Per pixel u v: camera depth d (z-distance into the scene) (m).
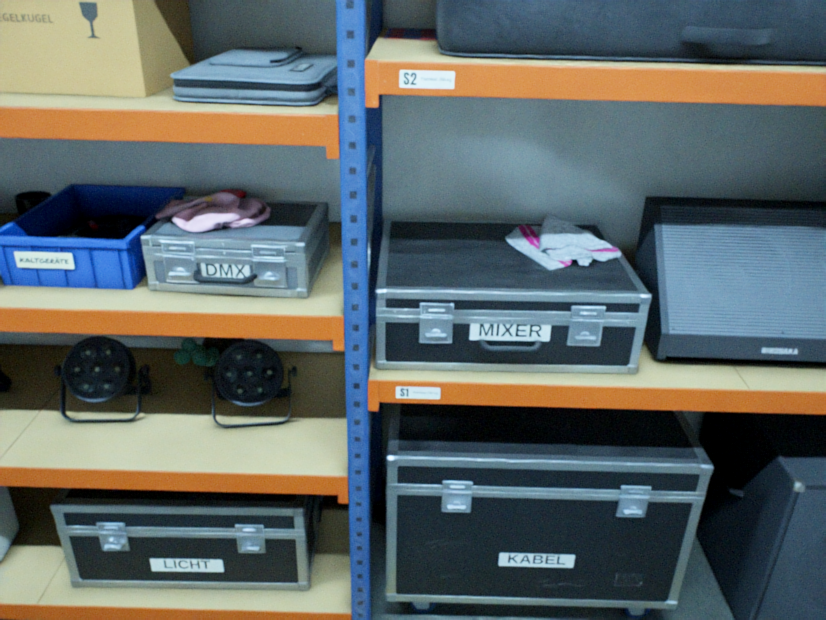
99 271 1.609
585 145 1.962
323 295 1.624
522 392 1.617
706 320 1.660
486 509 1.825
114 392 1.862
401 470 1.772
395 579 1.939
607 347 1.622
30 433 1.854
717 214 1.757
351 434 1.675
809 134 1.940
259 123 1.352
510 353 1.628
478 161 1.986
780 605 1.961
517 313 1.579
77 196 1.935
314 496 2.126
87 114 1.349
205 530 1.910
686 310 1.668
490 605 2.105
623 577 1.926
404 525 1.854
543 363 1.640
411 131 1.951
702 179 2.000
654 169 1.989
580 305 1.573
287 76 1.396
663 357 1.678
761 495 1.928
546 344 1.617
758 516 1.941
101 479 1.749
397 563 1.915
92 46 1.403
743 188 2.010
